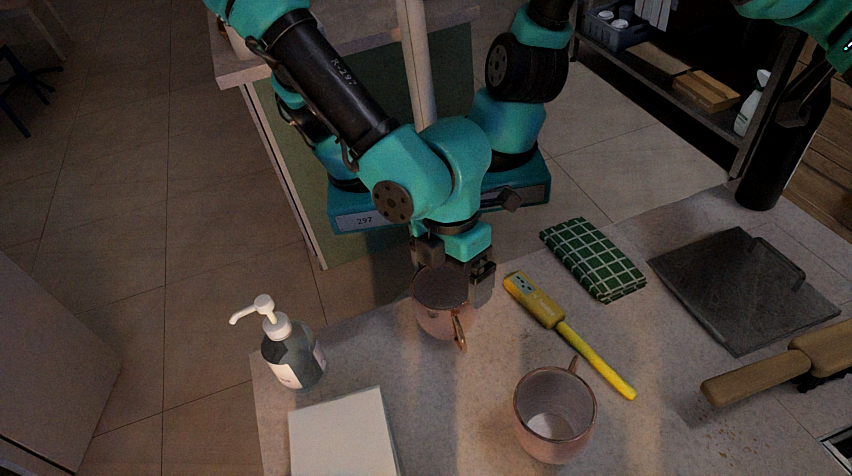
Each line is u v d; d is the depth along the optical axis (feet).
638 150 7.634
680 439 1.905
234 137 9.305
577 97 8.839
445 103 5.591
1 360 4.436
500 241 6.685
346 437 1.973
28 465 4.575
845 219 5.546
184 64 11.829
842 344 1.876
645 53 8.155
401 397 2.168
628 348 2.196
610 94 8.780
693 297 2.306
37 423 4.720
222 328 6.236
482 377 2.187
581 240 2.566
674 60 7.898
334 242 6.433
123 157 9.295
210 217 7.770
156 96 10.860
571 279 2.495
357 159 1.678
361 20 5.046
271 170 8.436
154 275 7.035
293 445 1.978
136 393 5.733
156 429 5.391
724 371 2.069
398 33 4.853
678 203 2.764
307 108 3.111
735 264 2.405
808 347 1.884
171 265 7.133
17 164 9.579
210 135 9.458
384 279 6.472
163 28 13.634
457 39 5.121
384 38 4.839
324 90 1.628
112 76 11.855
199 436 5.272
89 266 7.328
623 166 7.422
